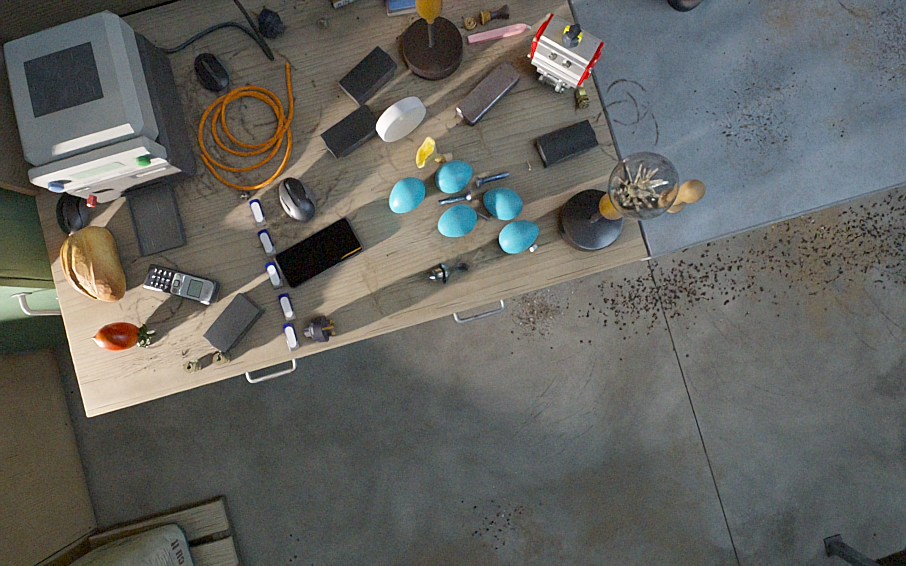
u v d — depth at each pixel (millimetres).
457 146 916
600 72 924
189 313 899
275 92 922
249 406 1740
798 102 921
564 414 1738
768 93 921
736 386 1743
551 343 1752
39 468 1557
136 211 898
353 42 927
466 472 1728
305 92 922
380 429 1736
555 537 1715
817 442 1732
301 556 1712
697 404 1740
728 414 1738
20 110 742
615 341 1752
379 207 910
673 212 851
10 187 852
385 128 832
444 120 919
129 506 1721
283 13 930
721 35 928
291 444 1733
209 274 903
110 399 891
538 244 906
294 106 920
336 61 925
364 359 1749
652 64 925
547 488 1724
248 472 1728
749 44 927
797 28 928
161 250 894
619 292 1762
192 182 913
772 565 1709
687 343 1752
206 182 913
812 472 1726
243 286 902
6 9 827
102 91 743
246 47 927
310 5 931
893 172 913
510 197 851
